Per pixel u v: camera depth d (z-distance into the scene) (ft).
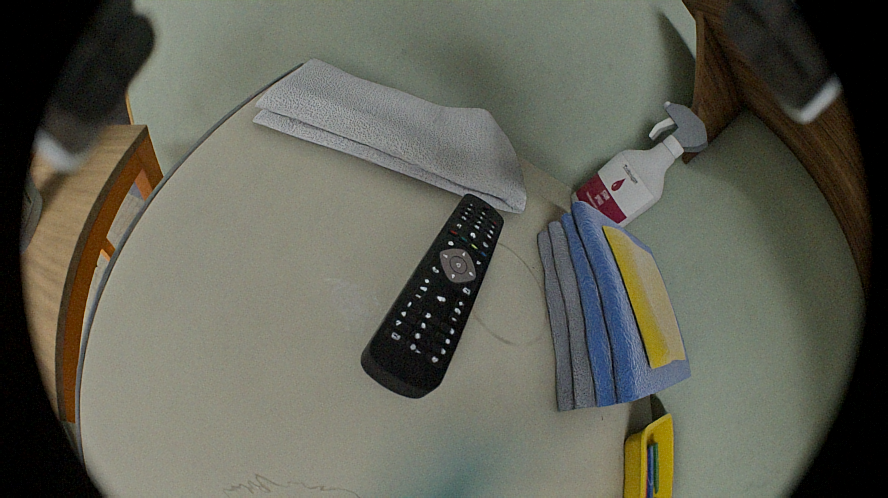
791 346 0.286
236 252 0.450
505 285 0.783
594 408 0.680
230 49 0.852
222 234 0.448
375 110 0.790
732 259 0.703
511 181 0.882
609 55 0.915
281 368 0.391
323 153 0.716
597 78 1.038
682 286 0.943
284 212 0.559
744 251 0.645
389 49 1.022
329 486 0.303
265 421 0.320
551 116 1.277
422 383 0.439
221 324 0.365
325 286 0.523
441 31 0.946
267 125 0.629
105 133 0.316
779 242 0.456
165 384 0.234
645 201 1.016
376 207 0.706
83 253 0.220
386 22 0.902
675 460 0.575
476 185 0.847
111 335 0.181
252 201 0.525
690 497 0.368
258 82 1.079
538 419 0.577
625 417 0.721
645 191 0.997
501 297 0.749
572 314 0.706
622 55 0.892
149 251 0.318
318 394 0.400
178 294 0.333
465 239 0.688
